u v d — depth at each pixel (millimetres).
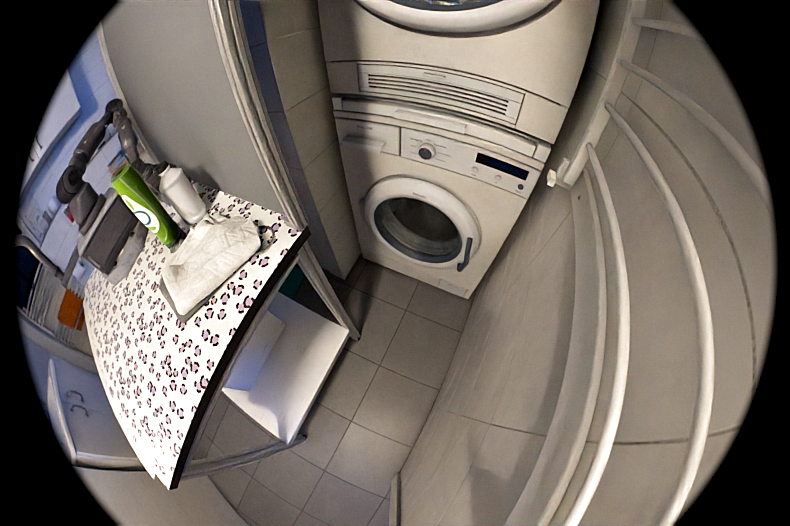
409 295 1228
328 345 878
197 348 292
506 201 625
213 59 159
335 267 1184
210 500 489
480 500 193
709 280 51
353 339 1090
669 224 101
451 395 719
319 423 901
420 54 384
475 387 517
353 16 333
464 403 534
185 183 353
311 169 688
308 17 344
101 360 229
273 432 685
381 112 558
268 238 401
